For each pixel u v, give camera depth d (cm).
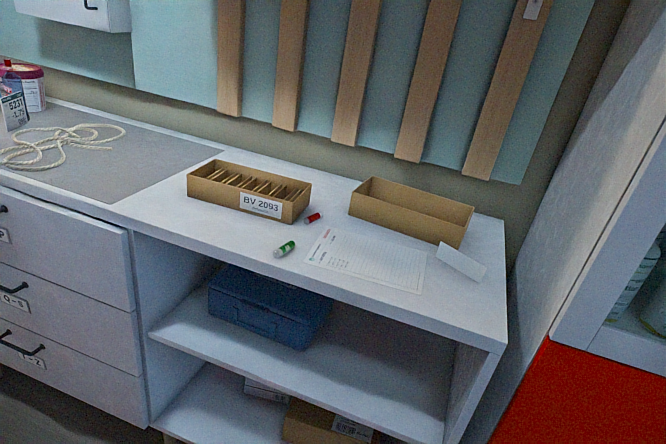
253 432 109.5
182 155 105.8
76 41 117.1
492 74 86.4
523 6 77.8
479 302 70.0
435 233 83.7
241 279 98.3
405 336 103.7
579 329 61.6
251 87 105.5
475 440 88.1
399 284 71.1
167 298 96.7
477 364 70.1
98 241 80.4
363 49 90.4
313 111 102.8
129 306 86.2
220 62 102.8
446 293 70.9
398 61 91.4
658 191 50.5
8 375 143.8
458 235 81.8
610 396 64.7
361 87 94.1
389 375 92.1
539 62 82.8
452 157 96.5
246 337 95.6
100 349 96.9
